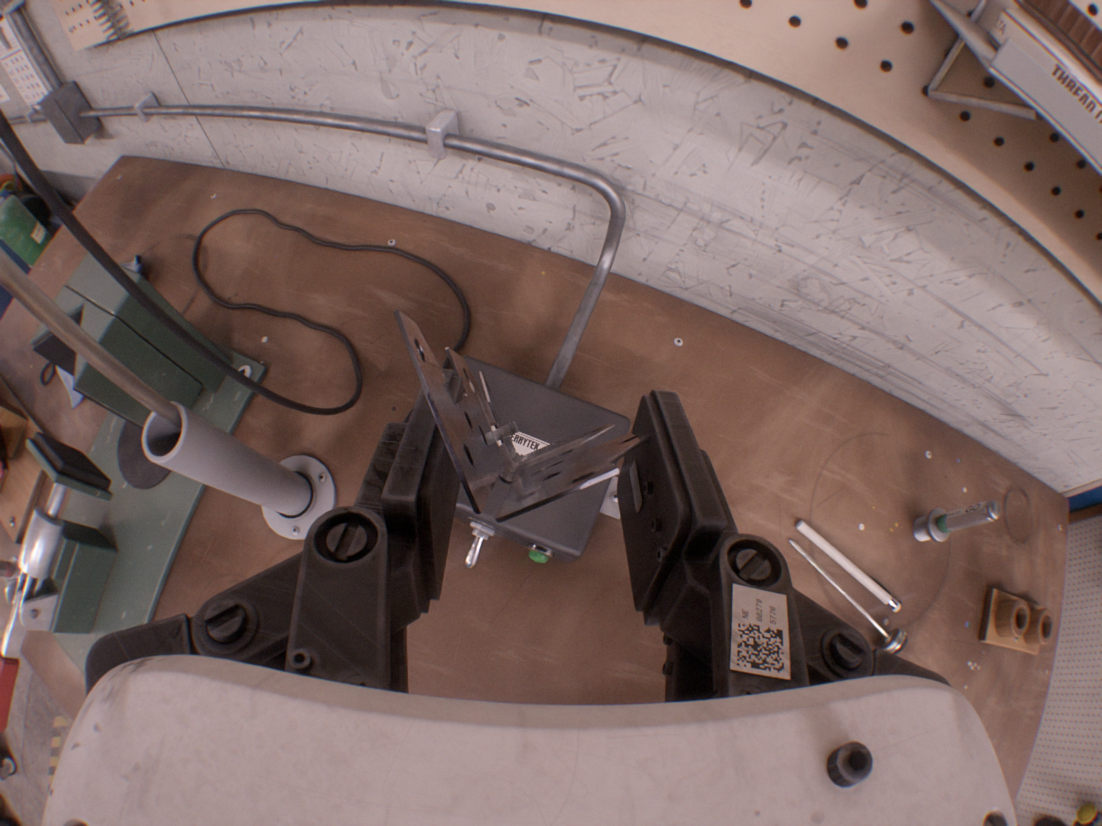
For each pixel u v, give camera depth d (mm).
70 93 343
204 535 317
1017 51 59
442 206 431
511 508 74
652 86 246
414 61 280
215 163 473
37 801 593
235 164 464
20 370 356
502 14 229
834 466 367
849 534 345
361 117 347
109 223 443
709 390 387
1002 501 360
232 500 330
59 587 230
